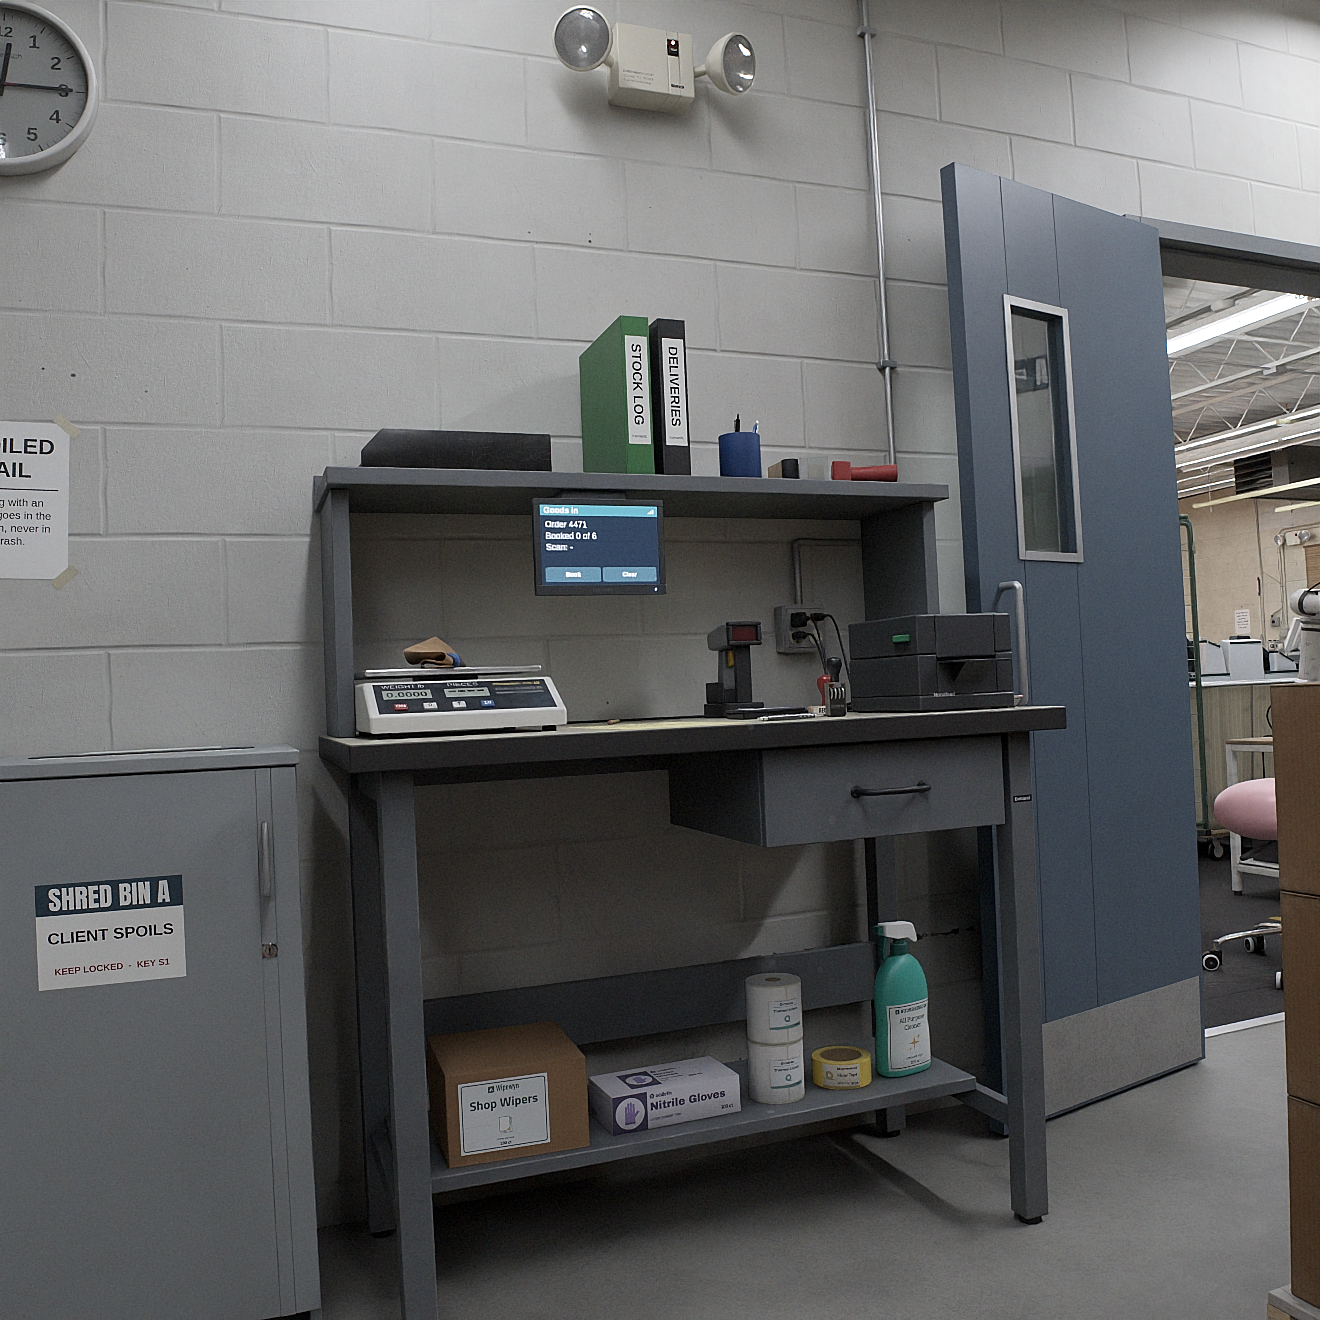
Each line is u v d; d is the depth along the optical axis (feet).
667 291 8.020
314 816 7.024
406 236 7.389
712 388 8.107
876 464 8.552
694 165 8.141
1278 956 12.384
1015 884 6.591
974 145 9.022
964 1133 7.989
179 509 6.829
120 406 6.736
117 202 6.774
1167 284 23.273
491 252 7.585
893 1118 7.985
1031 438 9.071
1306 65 10.460
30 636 6.509
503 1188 7.320
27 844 5.263
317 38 7.239
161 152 6.875
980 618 6.661
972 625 6.639
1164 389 9.280
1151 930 8.819
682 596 7.952
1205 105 9.953
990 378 8.129
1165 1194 6.830
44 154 6.505
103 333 6.718
